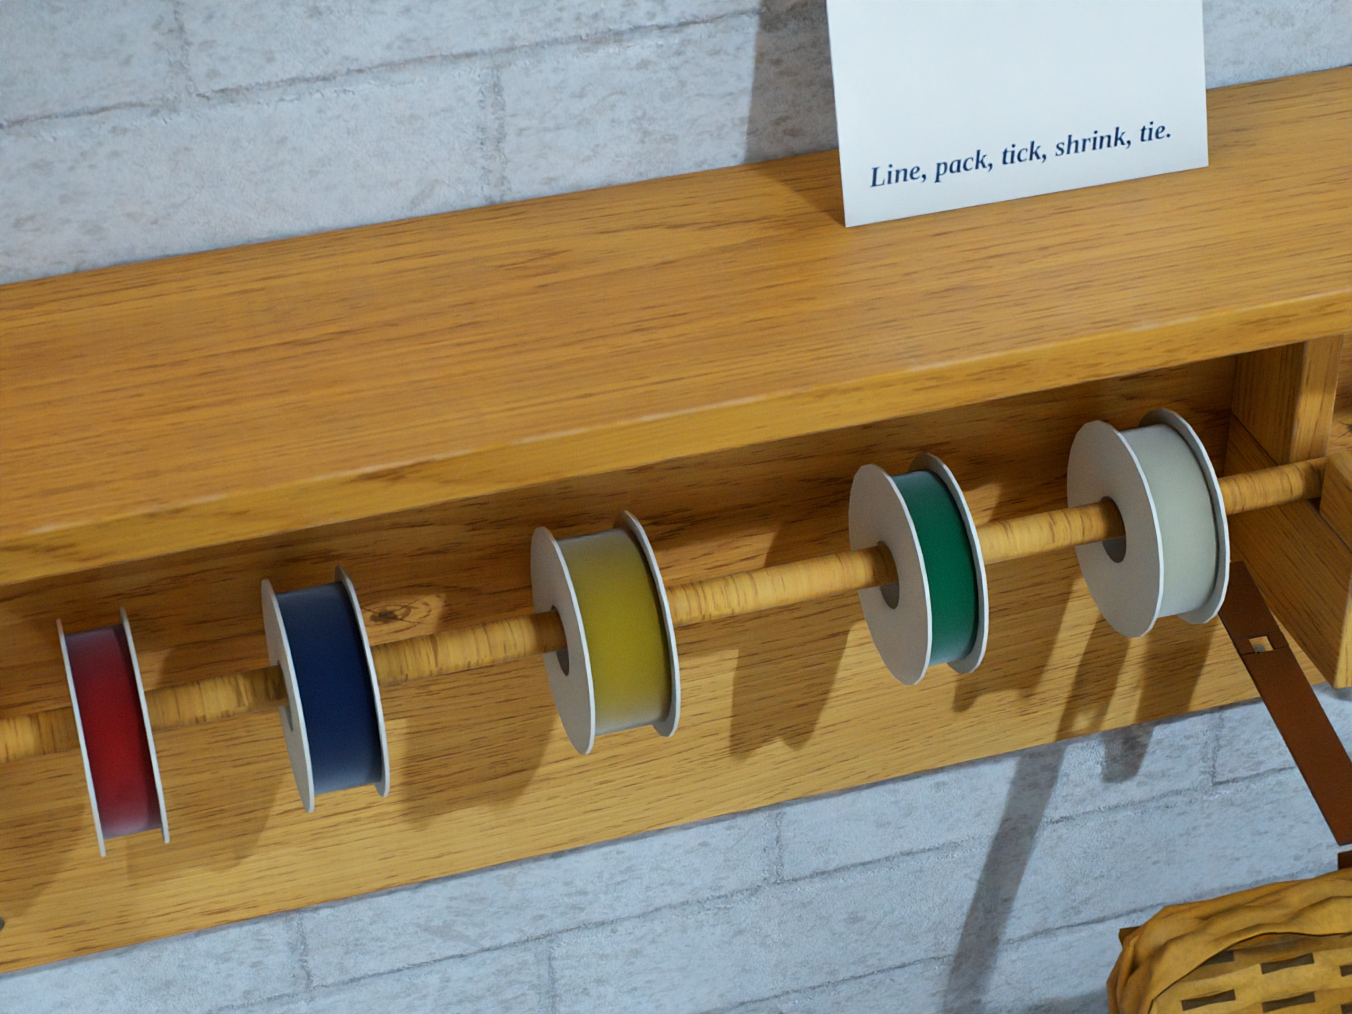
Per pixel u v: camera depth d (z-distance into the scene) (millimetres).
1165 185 1043
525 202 1040
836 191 1043
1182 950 1019
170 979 1214
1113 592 1124
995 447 1158
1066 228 1018
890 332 960
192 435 914
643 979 1304
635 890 1269
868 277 991
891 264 998
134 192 995
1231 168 1053
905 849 1308
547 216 1031
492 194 1040
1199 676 1273
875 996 1360
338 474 895
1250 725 1331
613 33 1017
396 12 987
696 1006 1325
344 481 896
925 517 1060
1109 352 963
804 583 1071
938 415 1139
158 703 1013
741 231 1019
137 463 901
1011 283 986
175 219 1006
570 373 941
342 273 999
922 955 1353
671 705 1044
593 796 1201
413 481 905
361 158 1015
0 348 960
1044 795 1316
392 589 1105
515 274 996
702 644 1171
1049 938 1375
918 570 1050
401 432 913
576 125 1034
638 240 1015
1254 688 1288
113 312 979
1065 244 1008
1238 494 1114
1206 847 1372
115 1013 1215
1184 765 1333
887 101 1010
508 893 1246
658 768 1203
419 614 1116
